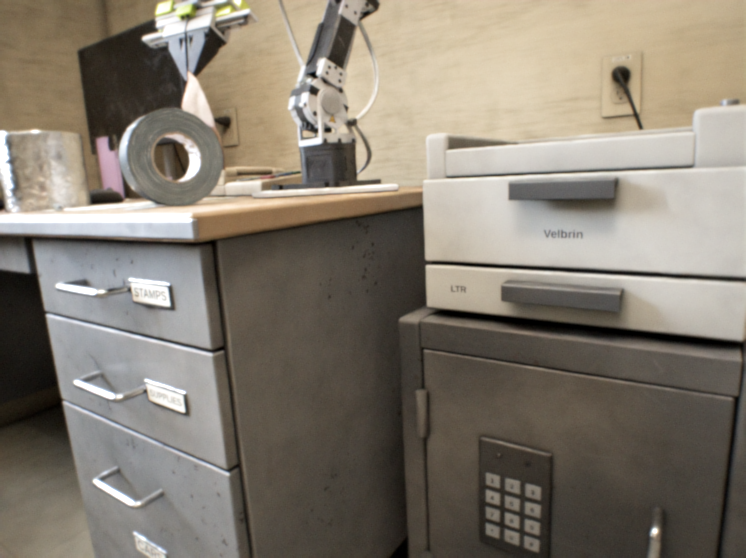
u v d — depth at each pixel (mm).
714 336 536
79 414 761
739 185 498
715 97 894
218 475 577
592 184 552
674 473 561
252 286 572
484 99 1133
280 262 607
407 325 727
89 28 1824
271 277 596
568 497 639
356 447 770
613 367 578
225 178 1134
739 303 517
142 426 655
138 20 1762
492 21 1089
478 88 1135
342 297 715
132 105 1483
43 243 717
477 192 655
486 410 682
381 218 786
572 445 623
